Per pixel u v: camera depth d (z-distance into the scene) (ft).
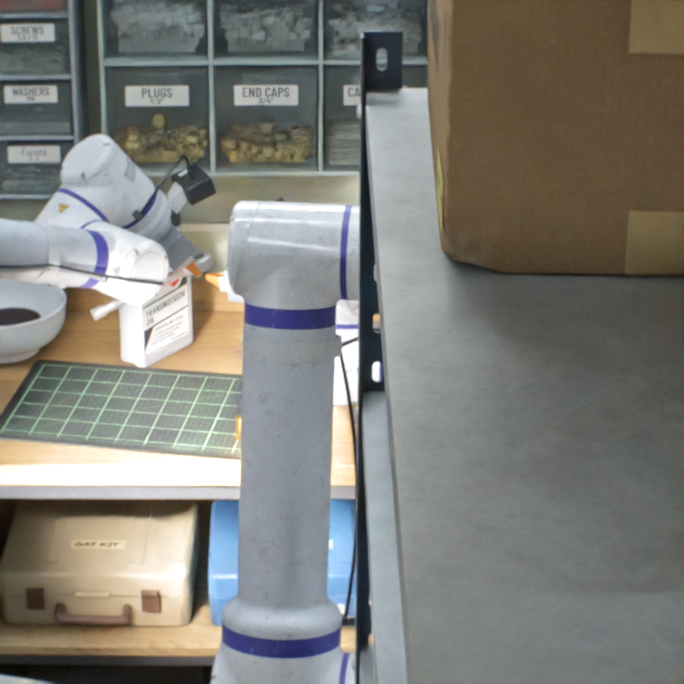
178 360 11.602
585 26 4.013
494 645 2.998
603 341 3.972
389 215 4.574
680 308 4.119
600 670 2.936
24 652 11.136
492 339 3.977
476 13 4.004
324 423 8.090
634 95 4.078
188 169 10.098
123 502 11.901
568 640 3.009
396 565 4.966
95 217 9.729
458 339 3.976
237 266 7.913
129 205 9.881
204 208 12.002
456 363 3.878
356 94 11.179
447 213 4.204
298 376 7.977
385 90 5.404
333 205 8.001
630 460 3.526
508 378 3.820
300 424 8.017
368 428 5.627
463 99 4.088
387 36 5.360
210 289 12.158
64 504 11.870
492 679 2.916
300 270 7.892
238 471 10.490
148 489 10.660
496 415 3.681
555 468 3.499
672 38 4.020
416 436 3.605
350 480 10.526
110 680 12.206
